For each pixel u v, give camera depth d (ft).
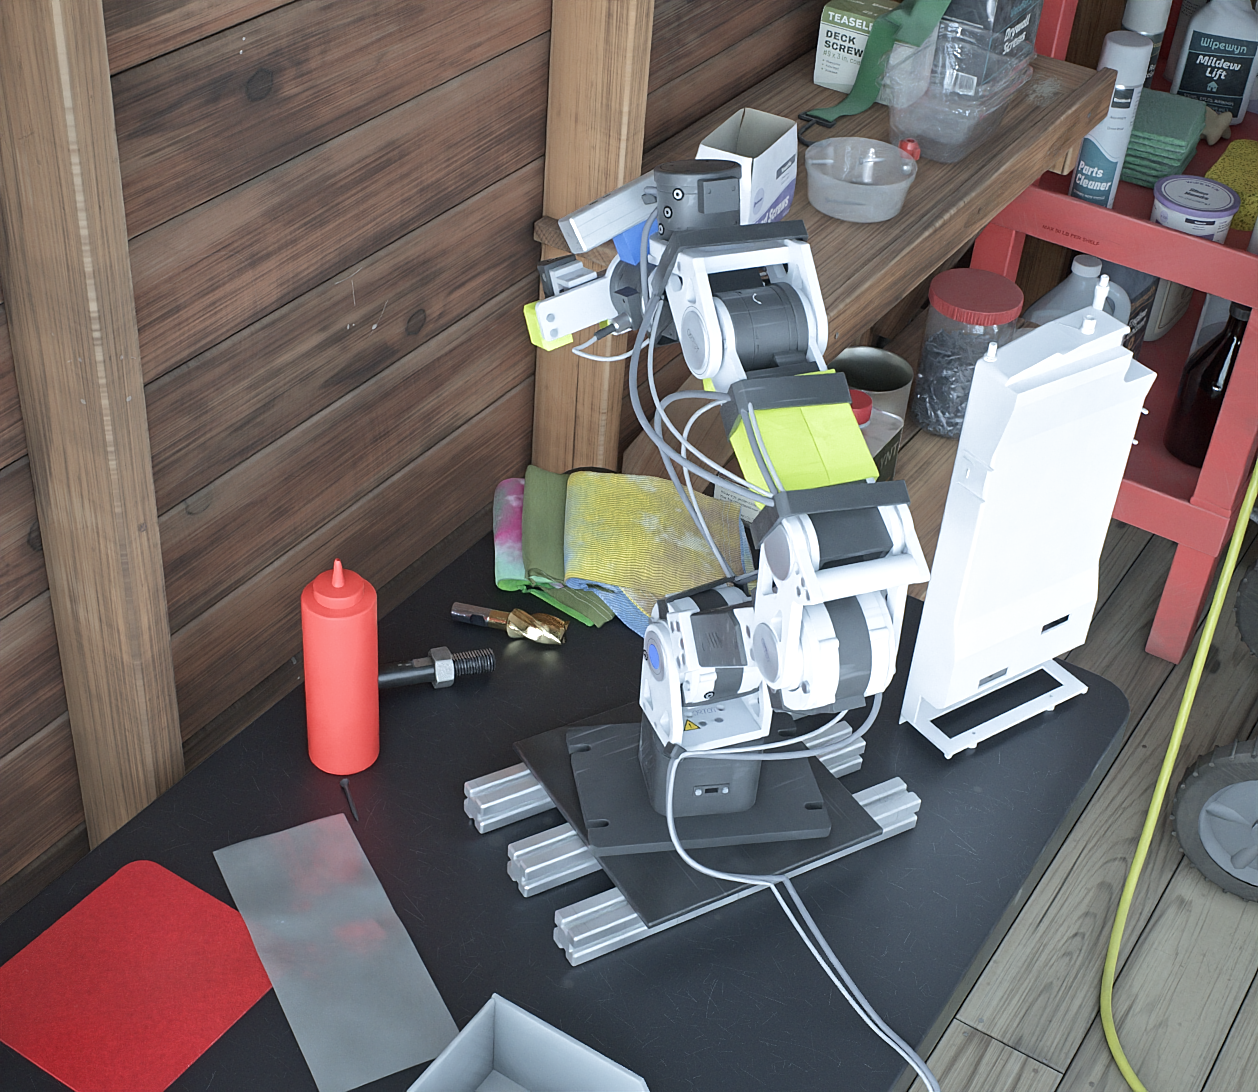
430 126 5.158
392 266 5.259
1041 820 4.691
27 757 4.692
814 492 3.460
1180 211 8.051
